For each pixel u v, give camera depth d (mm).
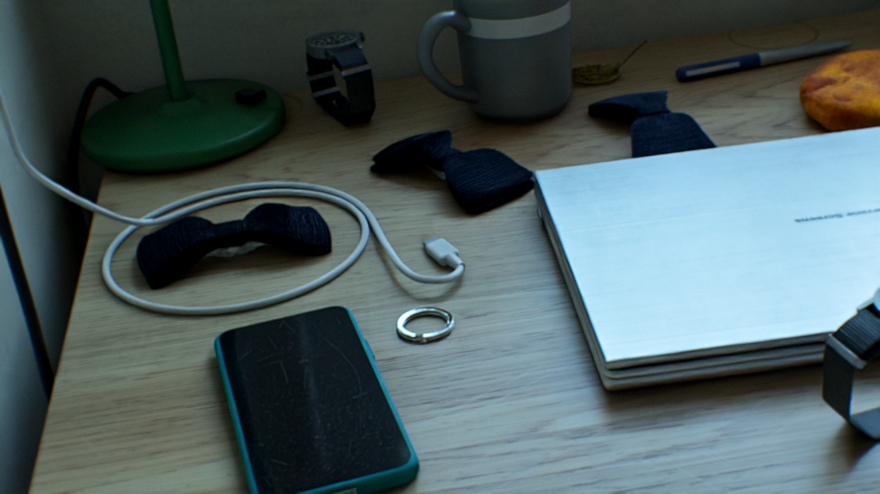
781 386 589
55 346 840
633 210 716
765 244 667
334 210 801
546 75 877
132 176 880
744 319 604
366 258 740
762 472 536
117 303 721
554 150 850
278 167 870
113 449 596
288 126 934
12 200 786
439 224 770
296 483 545
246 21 989
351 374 614
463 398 605
